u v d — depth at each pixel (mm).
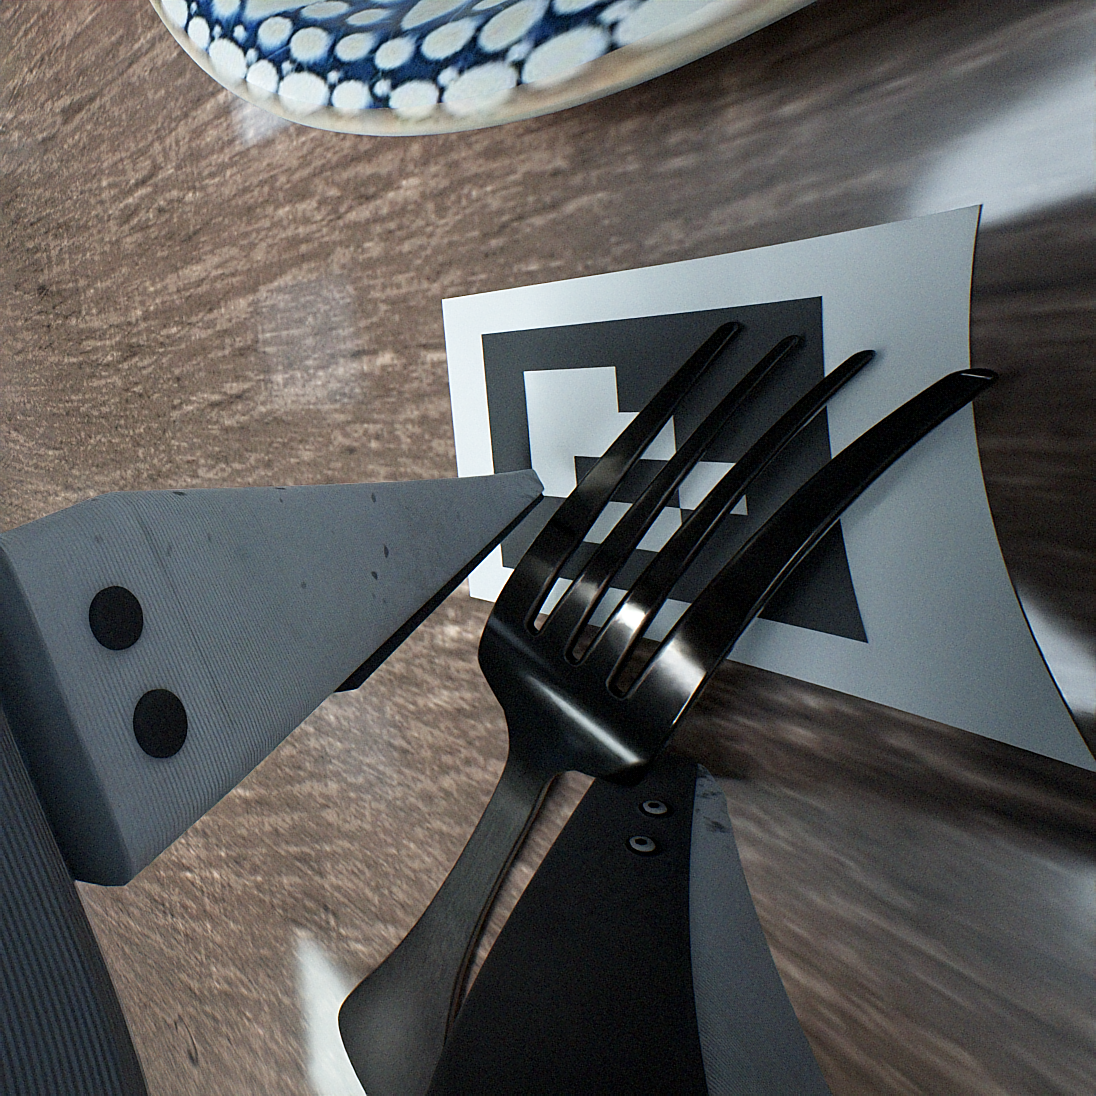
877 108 89
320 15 120
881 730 98
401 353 145
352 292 153
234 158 179
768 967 90
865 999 108
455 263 132
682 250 102
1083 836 92
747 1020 82
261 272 176
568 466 120
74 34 236
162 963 283
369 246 148
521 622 111
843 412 93
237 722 54
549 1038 78
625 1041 77
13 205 298
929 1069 107
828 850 104
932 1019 105
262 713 56
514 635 113
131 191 221
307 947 201
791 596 99
